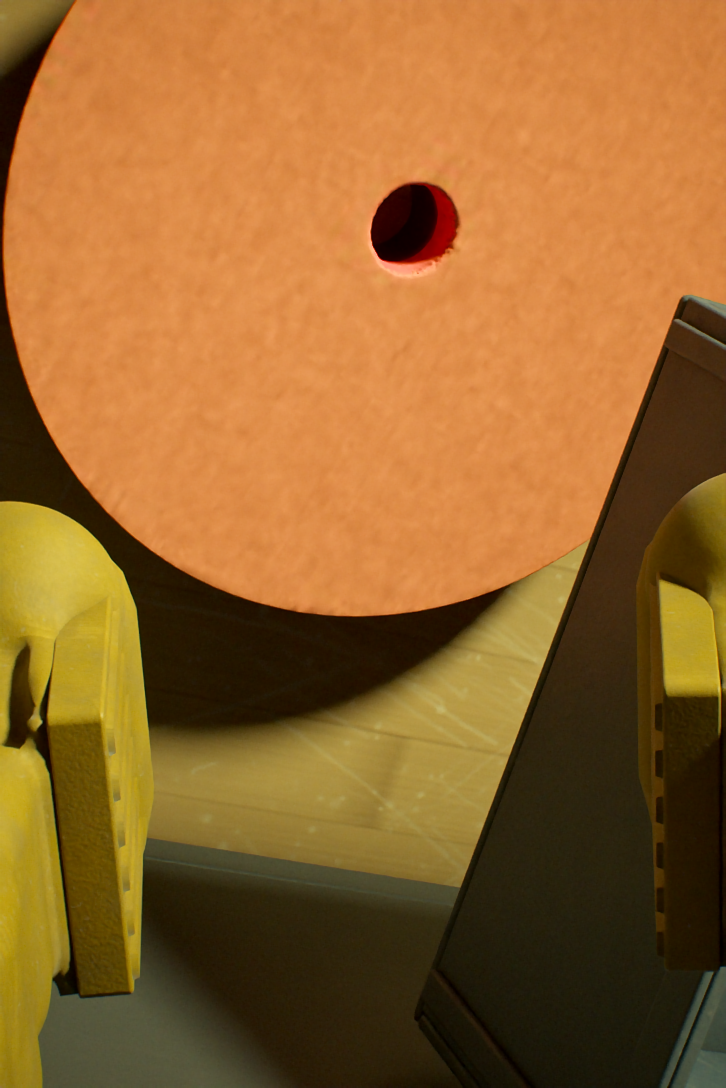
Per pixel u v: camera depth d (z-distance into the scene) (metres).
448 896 0.518
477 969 0.420
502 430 0.470
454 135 0.445
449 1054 0.423
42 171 0.420
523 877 0.413
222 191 0.433
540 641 0.515
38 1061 0.227
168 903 0.467
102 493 0.444
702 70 0.459
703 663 0.245
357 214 0.444
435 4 0.435
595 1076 0.383
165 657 0.484
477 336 0.461
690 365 0.400
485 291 0.458
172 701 0.488
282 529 0.460
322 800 0.509
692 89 0.460
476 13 0.439
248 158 0.433
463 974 0.424
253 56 0.426
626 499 0.409
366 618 0.498
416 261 0.458
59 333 0.431
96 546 0.268
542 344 0.467
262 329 0.445
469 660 0.510
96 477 0.443
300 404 0.453
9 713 0.249
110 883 0.248
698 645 0.249
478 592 0.480
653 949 0.376
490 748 0.520
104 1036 0.407
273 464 0.455
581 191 0.459
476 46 0.441
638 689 0.276
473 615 0.507
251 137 0.431
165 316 0.437
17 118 0.437
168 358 0.440
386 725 0.508
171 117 0.425
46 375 0.433
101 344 0.434
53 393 0.434
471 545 0.476
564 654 0.416
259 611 0.488
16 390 0.454
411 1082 0.429
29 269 0.425
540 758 0.416
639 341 0.474
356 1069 0.427
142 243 0.431
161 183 0.428
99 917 0.250
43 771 0.243
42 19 0.432
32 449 0.459
